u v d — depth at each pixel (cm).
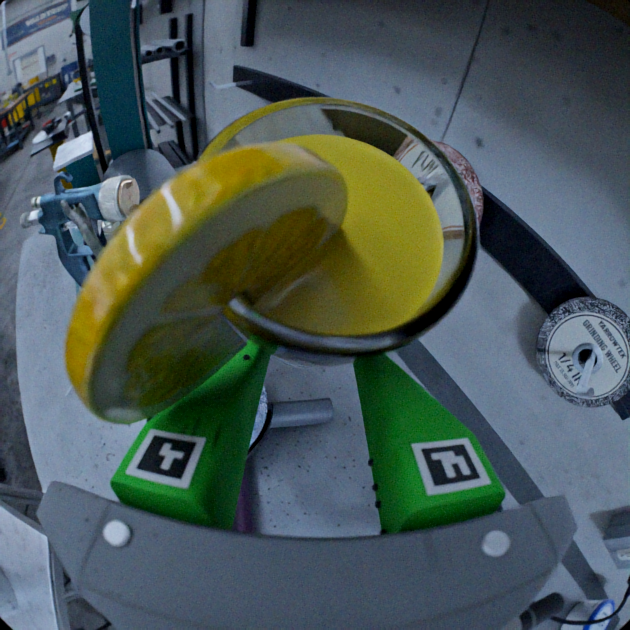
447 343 38.5
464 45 16.9
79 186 34.2
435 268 7.8
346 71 29.5
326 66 31.3
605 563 17.1
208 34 49.0
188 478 5.4
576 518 24.2
